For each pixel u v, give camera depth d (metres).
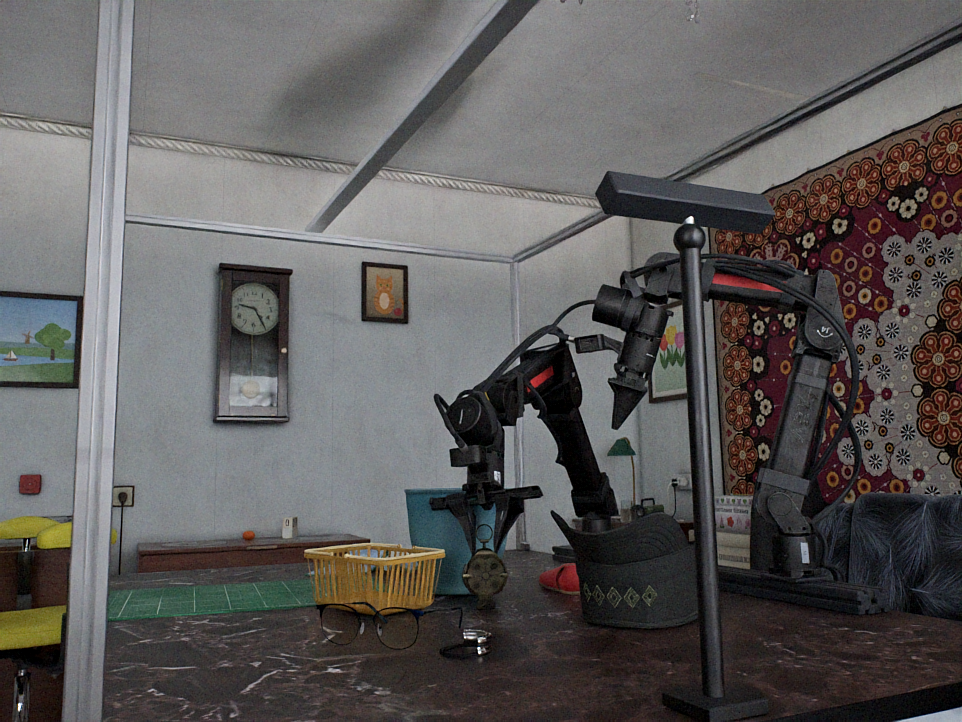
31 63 3.017
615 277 4.626
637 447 4.536
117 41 0.483
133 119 3.503
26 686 2.615
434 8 2.701
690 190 0.699
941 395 2.864
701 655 0.655
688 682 0.735
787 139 3.600
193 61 3.021
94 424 0.451
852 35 2.914
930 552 2.641
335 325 3.919
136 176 3.635
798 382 1.188
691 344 0.684
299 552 3.330
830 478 3.295
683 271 0.696
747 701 0.632
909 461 2.966
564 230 1.861
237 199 3.806
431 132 3.688
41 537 2.441
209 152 3.767
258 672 0.799
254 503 3.657
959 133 2.839
